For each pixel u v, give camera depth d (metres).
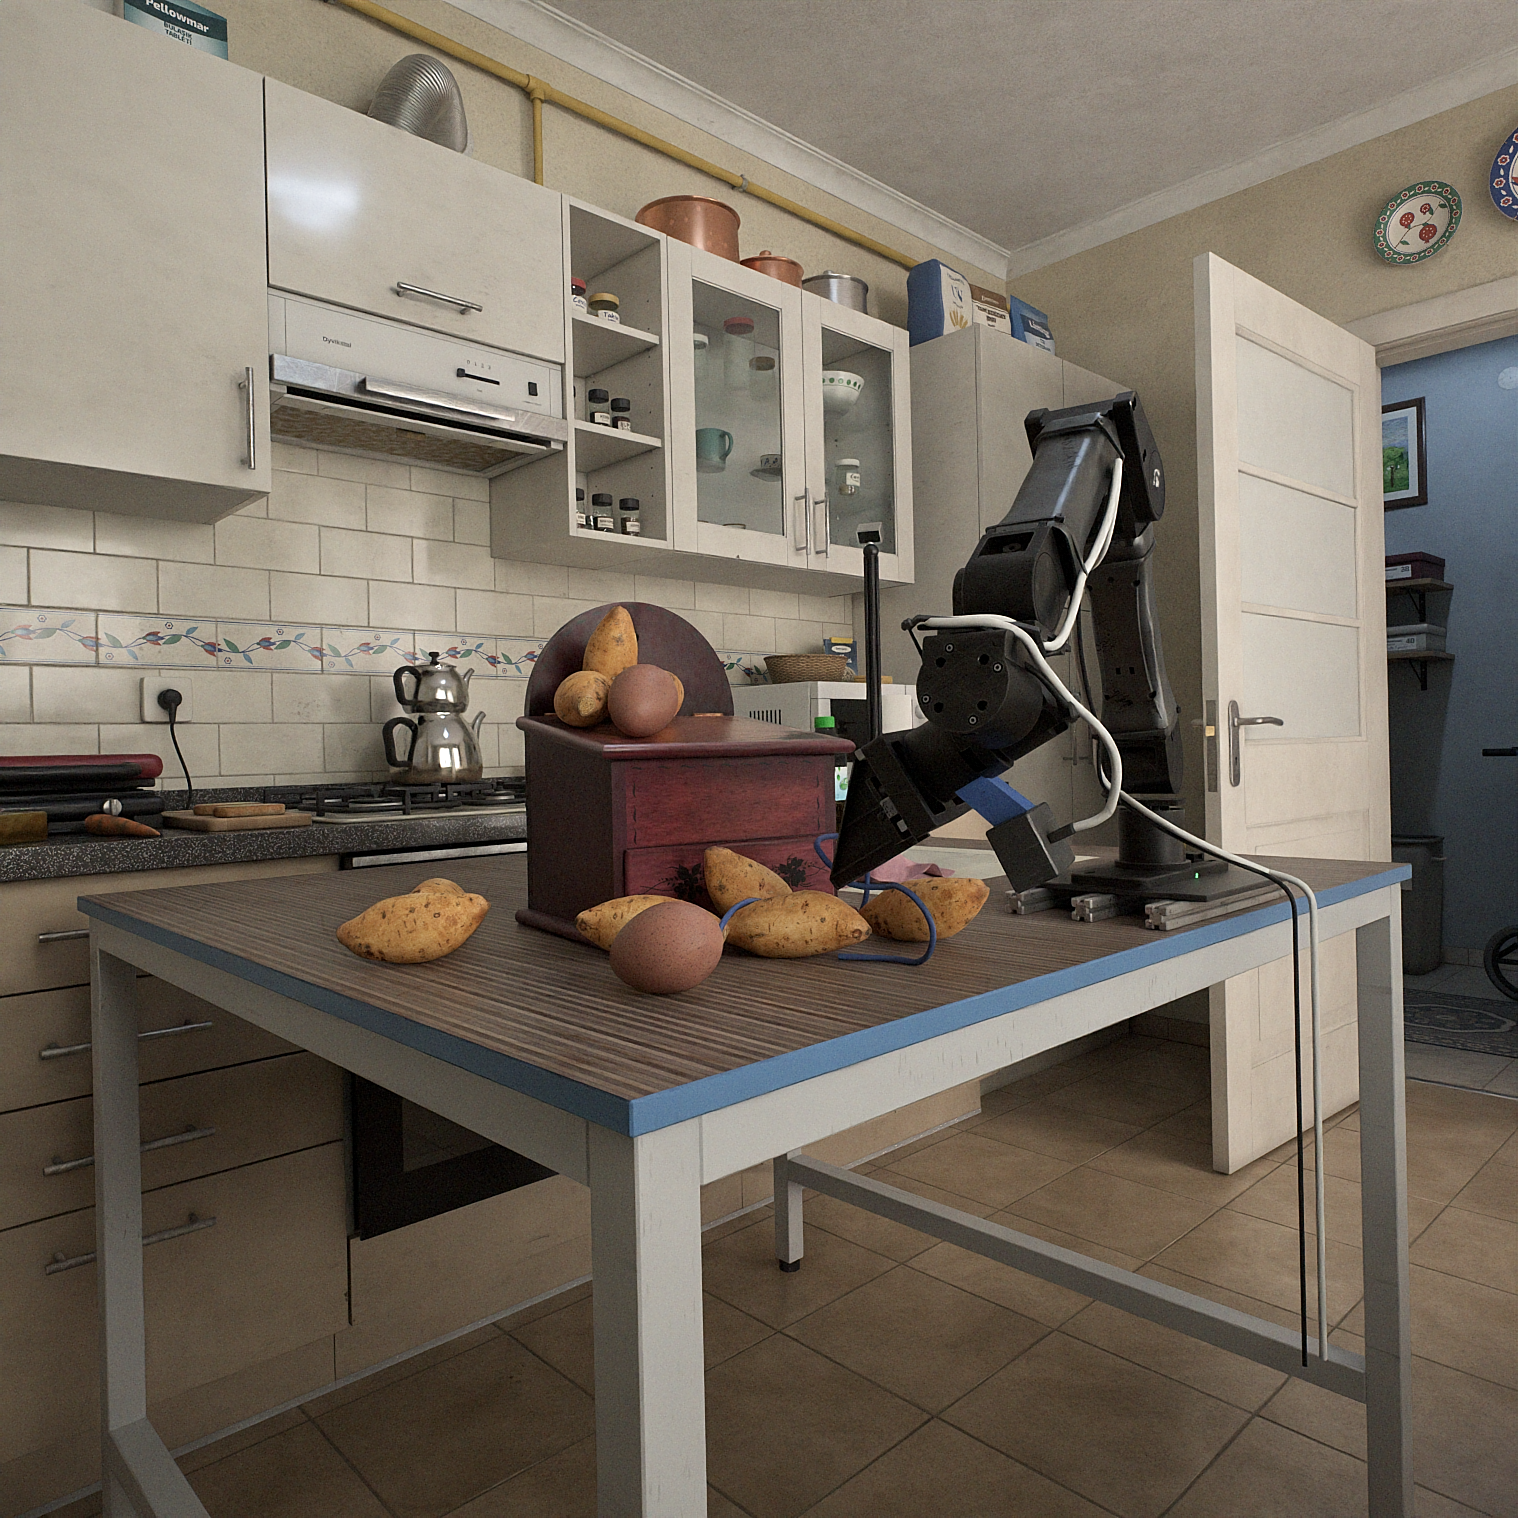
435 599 2.394
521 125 2.564
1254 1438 1.533
